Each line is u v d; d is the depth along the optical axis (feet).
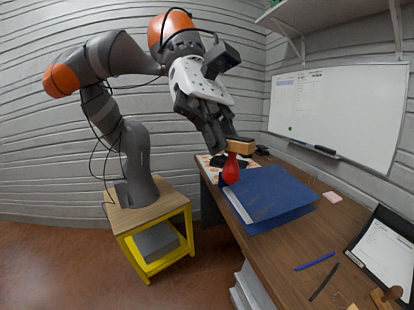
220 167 2.658
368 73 1.066
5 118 1.288
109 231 3.464
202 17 2.432
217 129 0.600
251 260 0.983
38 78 1.534
